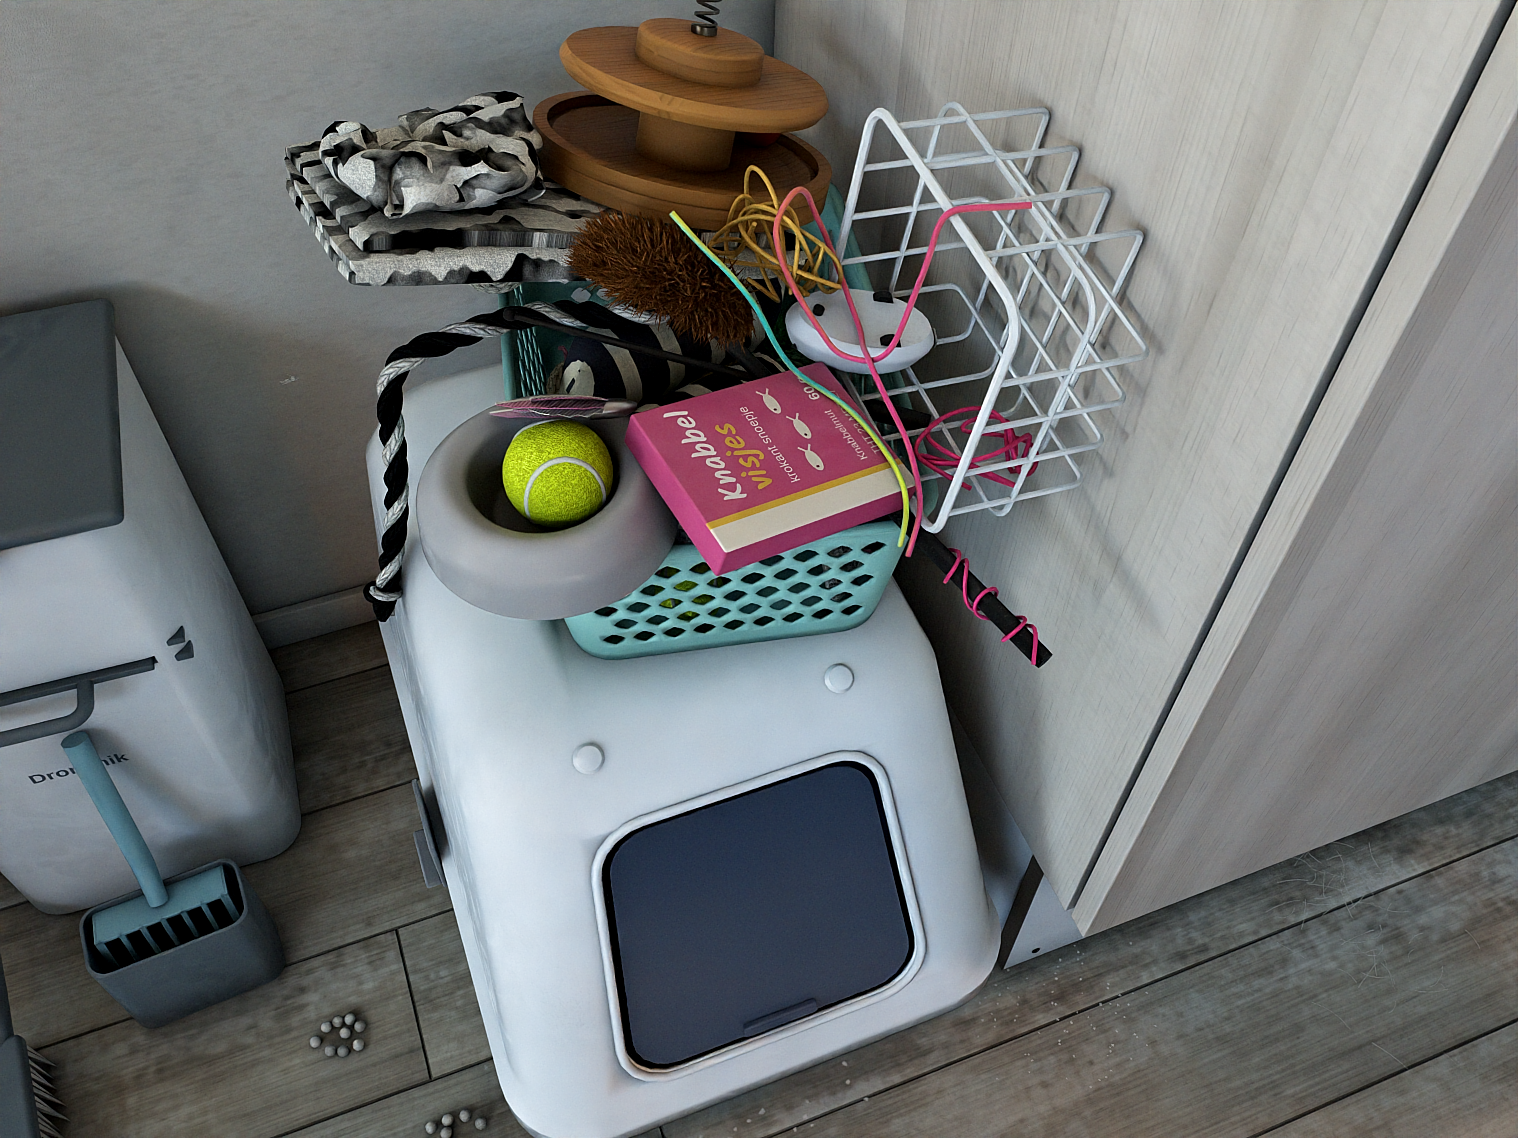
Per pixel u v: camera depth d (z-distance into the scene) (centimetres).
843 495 64.7
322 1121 99.6
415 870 112.0
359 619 126.8
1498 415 54.5
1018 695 87.7
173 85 83.8
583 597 63.3
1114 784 78.0
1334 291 49.3
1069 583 76.2
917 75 76.4
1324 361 50.9
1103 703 76.4
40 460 80.1
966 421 70.6
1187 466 61.6
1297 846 91.5
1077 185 63.8
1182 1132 100.1
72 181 86.0
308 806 115.5
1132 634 70.9
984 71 69.1
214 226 92.0
